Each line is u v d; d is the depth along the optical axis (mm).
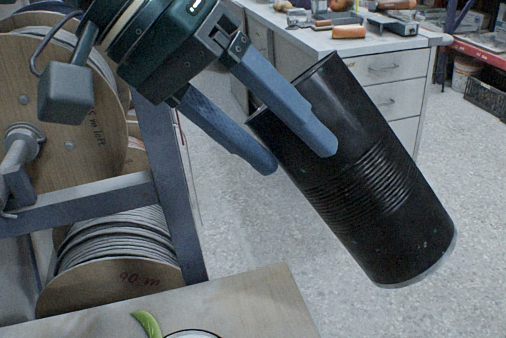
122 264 721
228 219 1861
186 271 515
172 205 446
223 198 2001
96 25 193
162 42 208
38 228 417
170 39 204
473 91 2772
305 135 252
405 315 1321
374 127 285
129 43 202
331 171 286
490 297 1331
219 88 3283
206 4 207
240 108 2900
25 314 823
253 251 1667
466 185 1904
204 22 204
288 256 1627
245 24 2469
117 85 652
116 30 198
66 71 168
